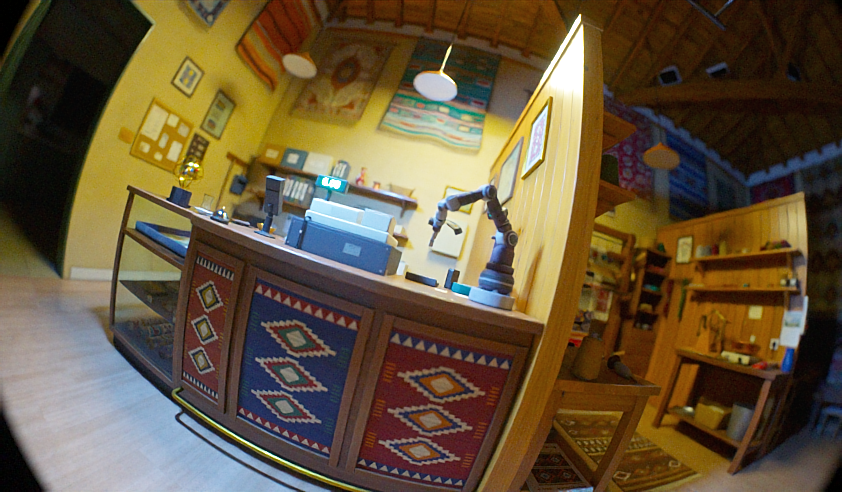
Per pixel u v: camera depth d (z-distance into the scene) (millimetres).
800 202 981
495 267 980
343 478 755
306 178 3139
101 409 407
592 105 901
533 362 787
